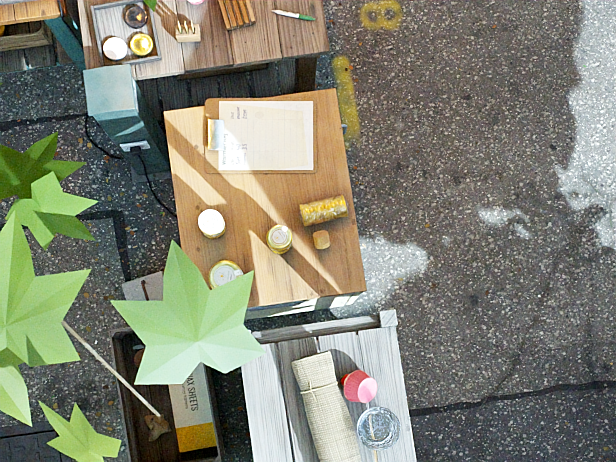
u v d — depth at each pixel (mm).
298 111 3093
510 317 3832
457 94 3936
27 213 1603
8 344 1461
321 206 2997
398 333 3823
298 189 3069
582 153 3910
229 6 3057
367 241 3865
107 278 3843
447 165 3902
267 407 2305
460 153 3908
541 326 3828
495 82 3943
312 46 3070
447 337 3821
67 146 3905
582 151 3911
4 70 3715
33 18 3169
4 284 1450
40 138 3908
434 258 3858
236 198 3064
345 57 3953
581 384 3801
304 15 3070
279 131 3085
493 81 3943
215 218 2923
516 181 3895
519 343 3820
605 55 3958
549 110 3930
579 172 3901
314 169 3072
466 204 3884
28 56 3721
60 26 3352
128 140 3336
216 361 1461
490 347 3817
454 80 3943
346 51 3956
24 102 3926
